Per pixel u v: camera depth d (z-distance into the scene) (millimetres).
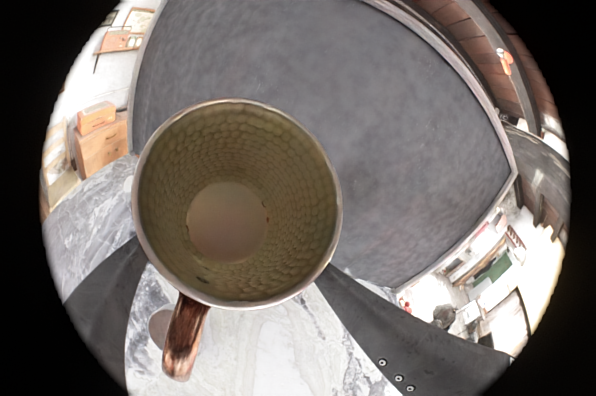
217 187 135
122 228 232
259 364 201
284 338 275
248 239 137
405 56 192
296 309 350
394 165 310
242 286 57
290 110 293
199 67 246
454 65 155
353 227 411
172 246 52
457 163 272
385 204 367
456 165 275
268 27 201
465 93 188
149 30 136
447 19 370
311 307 371
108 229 195
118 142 653
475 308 1507
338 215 74
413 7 485
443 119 237
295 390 168
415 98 236
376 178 334
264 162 115
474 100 184
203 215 121
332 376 218
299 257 75
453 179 294
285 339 274
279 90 271
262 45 226
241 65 250
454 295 2213
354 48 209
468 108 201
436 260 435
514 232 1292
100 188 223
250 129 83
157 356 98
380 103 256
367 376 225
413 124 262
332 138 307
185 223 109
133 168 366
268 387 159
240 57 238
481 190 283
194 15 160
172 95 289
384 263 466
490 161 236
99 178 232
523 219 1098
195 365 135
